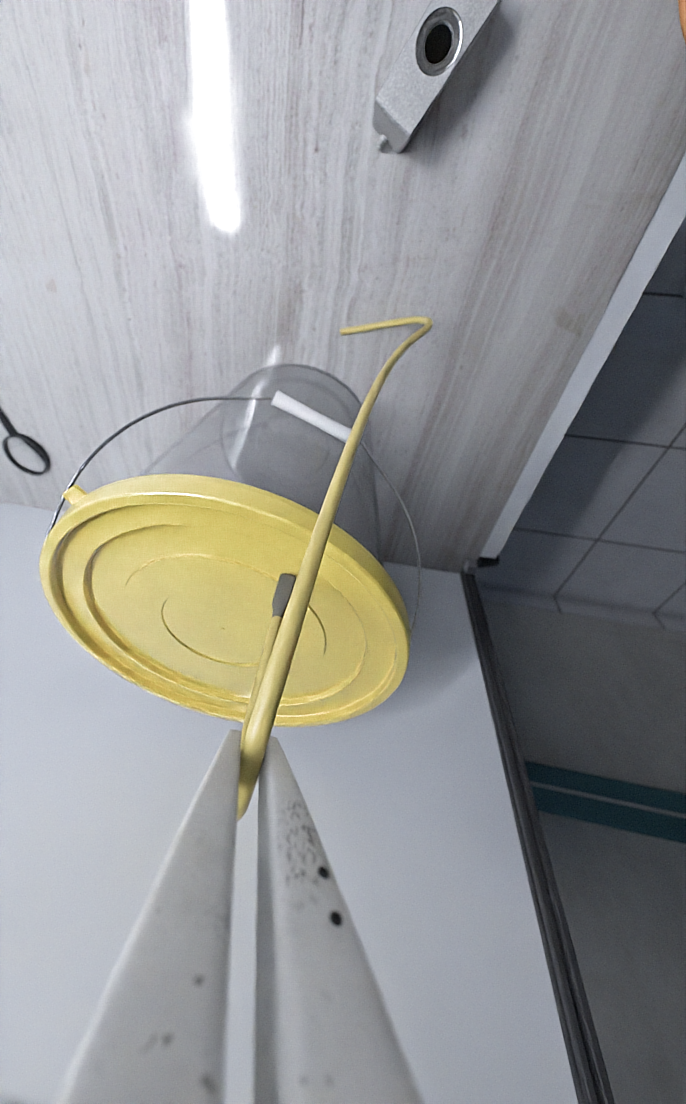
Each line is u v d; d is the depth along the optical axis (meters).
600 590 1.784
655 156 0.363
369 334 0.505
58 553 0.306
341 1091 0.052
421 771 0.472
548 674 1.547
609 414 1.302
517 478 0.594
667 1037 0.863
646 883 1.065
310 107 0.385
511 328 0.472
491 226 0.416
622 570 1.691
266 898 0.081
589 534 1.608
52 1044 0.309
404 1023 0.324
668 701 1.481
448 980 0.344
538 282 0.439
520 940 0.365
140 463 0.713
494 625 1.723
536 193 0.394
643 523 1.532
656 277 1.061
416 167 0.398
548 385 0.504
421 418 0.563
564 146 0.370
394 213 0.424
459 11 0.296
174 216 0.463
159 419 0.646
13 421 0.706
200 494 0.230
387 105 0.333
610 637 1.701
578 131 0.363
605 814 1.158
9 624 0.611
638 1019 0.881
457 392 0.530
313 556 0.155
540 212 0.402
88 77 0.401
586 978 0.926
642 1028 0.871
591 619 1.774
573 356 0.478
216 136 0.411
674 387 1.218
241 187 0.434
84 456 0.727
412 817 0.436
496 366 0.501
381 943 0.359
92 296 0.539
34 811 0.426
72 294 0.543
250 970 0.343
